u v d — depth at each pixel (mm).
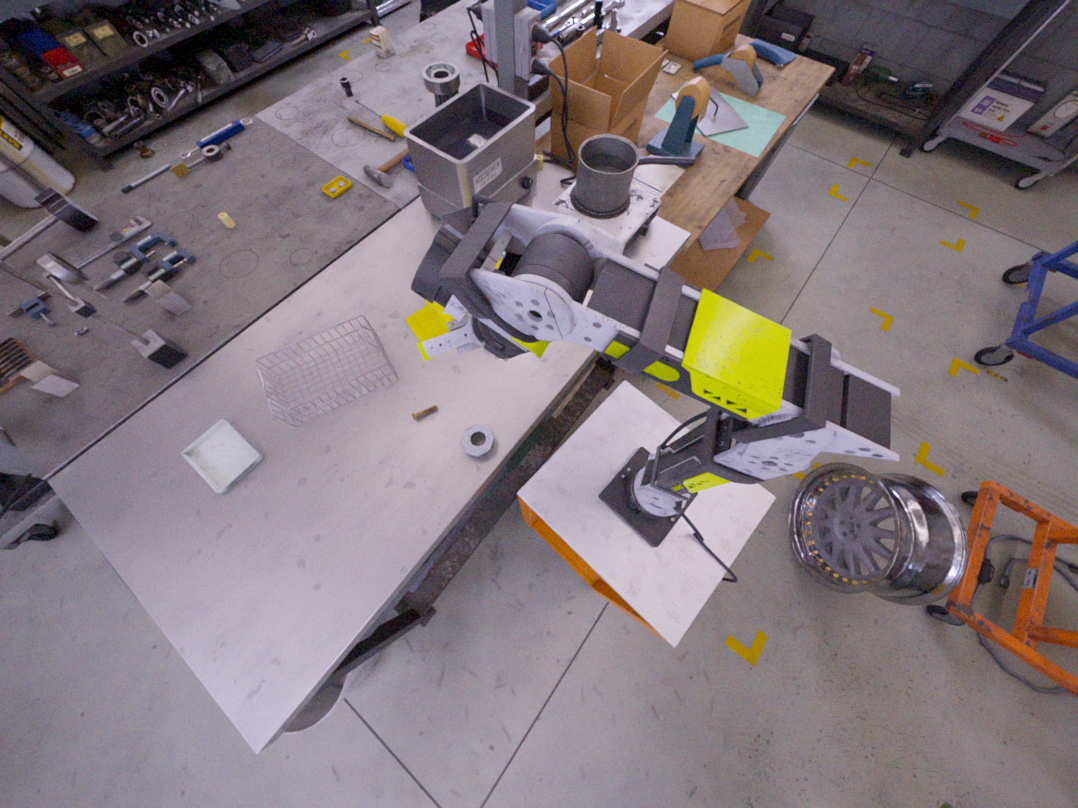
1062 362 1617
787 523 1524
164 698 1280
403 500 672
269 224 942
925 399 1752
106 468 692
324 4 2858
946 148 2494
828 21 2590
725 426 359
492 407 746
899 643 1358
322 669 570
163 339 746
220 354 790
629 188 847
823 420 226
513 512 1534
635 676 1313
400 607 1272
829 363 242
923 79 2519
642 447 701
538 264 221
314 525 654
